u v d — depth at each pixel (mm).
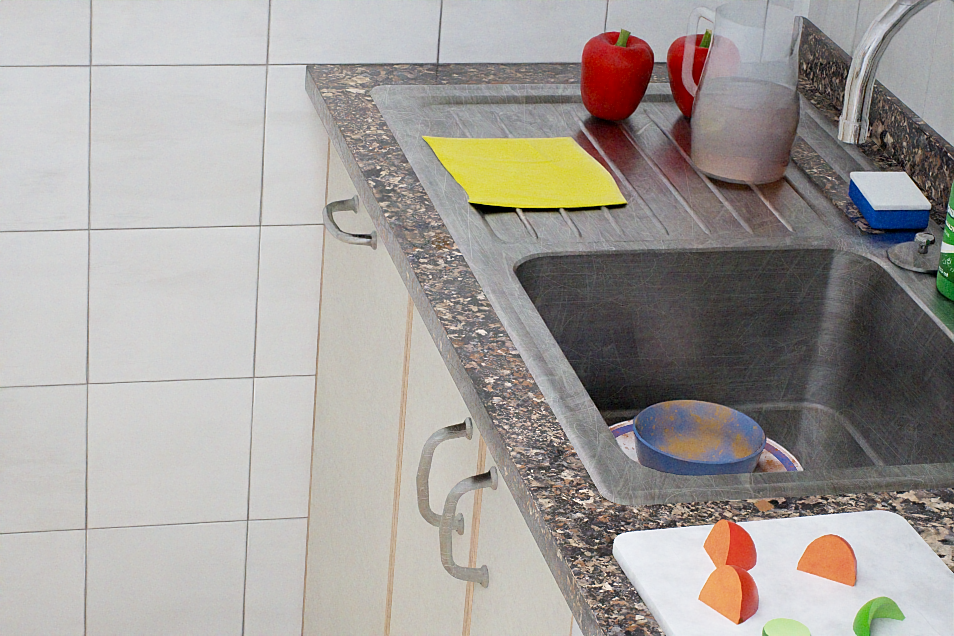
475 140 2526
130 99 2671
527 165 2473
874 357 2311
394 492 2457
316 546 2909
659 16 2785
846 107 1998
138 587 2948
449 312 2123
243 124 2717
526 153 2504
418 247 2251
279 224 2782
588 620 1692
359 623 2663
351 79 2671
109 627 2962
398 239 2266
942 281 2234
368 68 2710
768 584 1715
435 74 2709
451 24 2726
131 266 2759
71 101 2655
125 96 2668
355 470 2657
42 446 2831
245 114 2712
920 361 2216
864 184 2414
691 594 1693
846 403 2365
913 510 1856
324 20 2686
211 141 2716
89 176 2701
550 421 1945
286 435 2906
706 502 1841
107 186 2709
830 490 1869
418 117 2569
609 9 2765
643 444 2162
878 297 2307
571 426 1931
